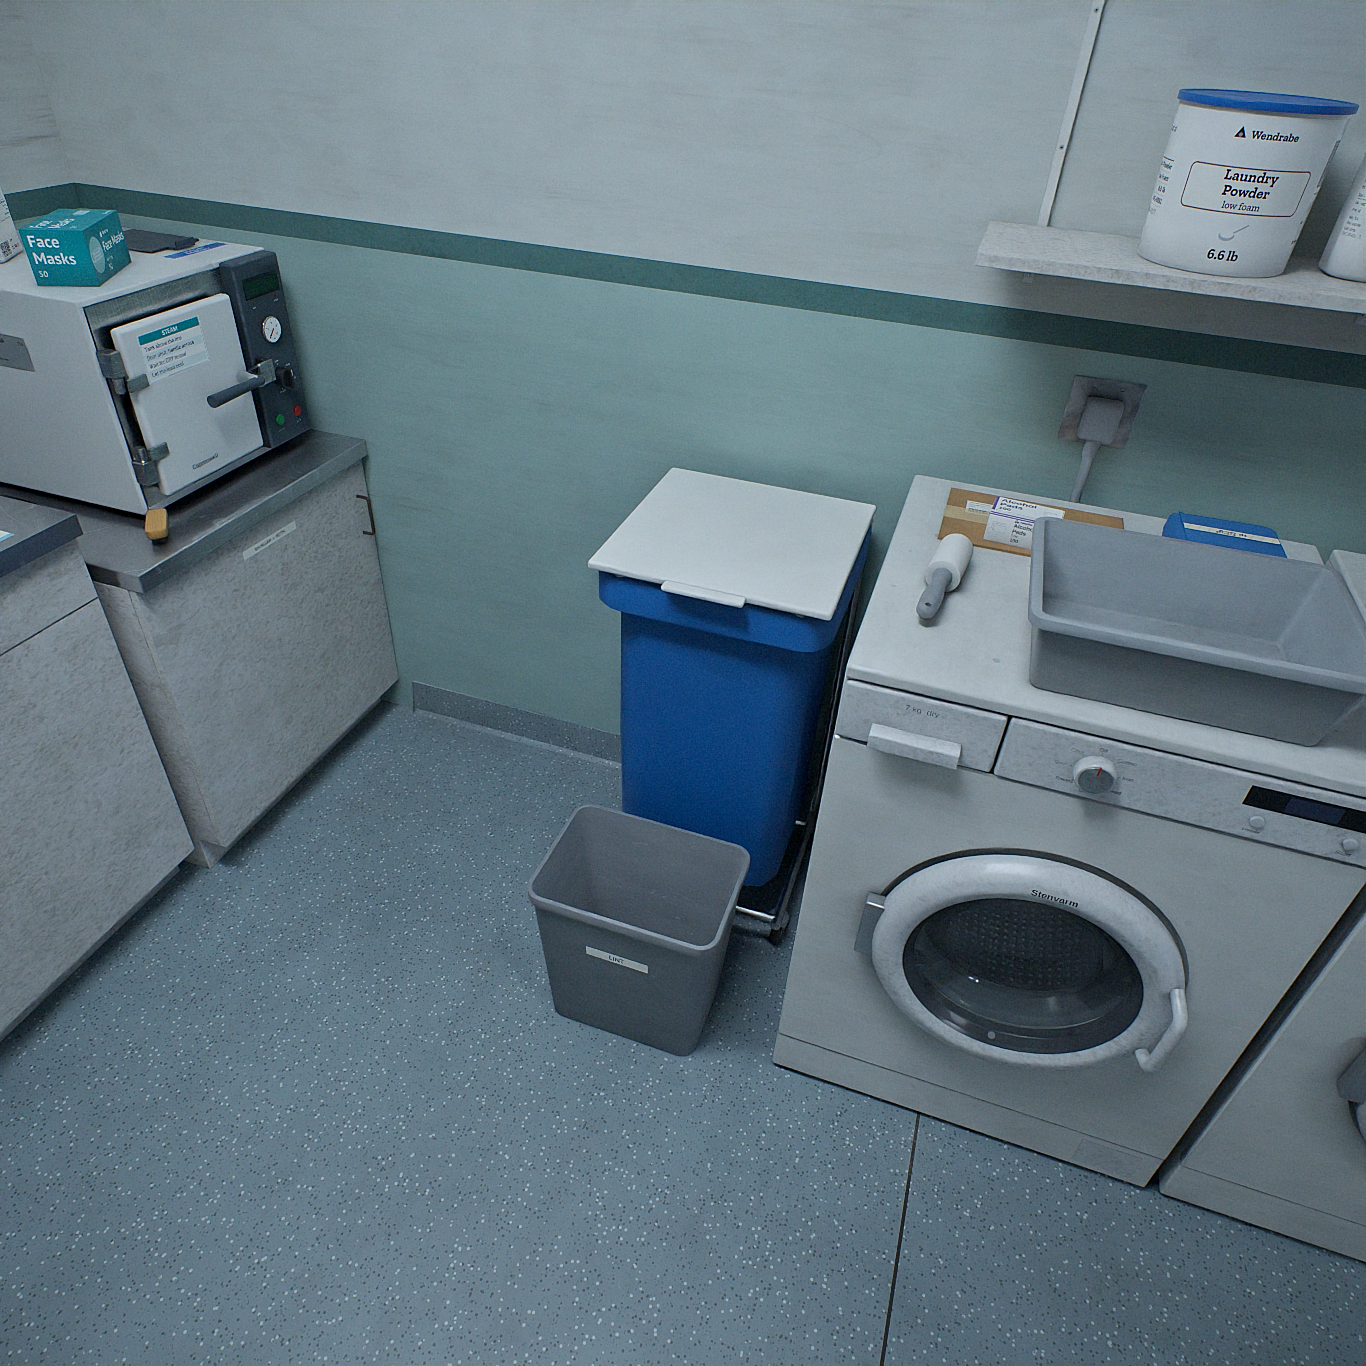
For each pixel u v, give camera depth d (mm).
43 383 1685
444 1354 1421
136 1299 1459
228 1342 1420
